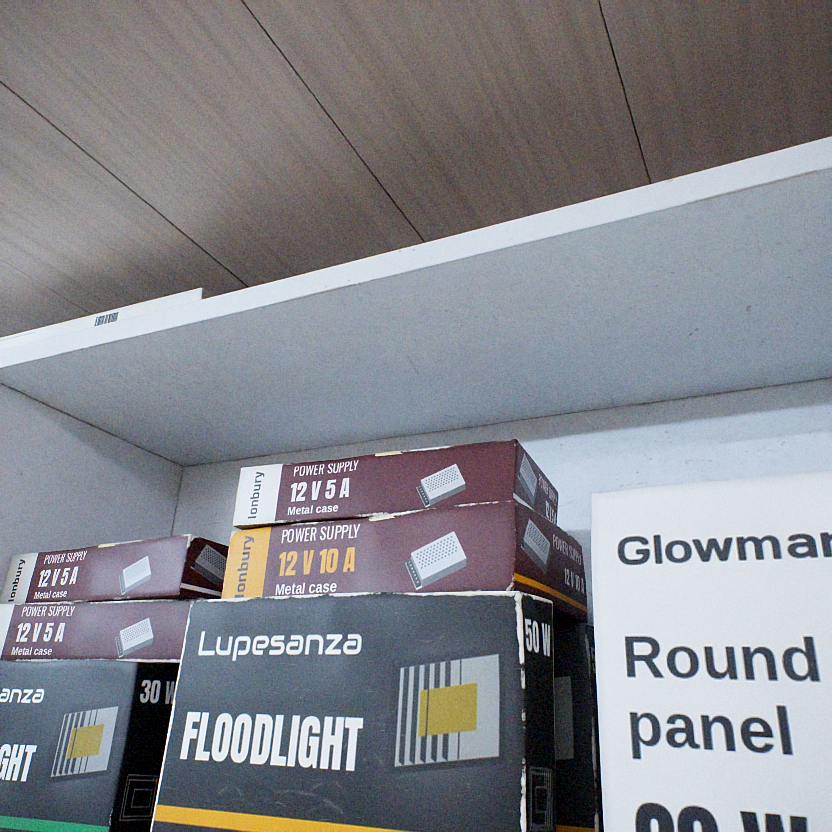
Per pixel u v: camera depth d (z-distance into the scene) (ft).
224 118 1.836
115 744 1.527
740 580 1.149
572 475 2.023
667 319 1.613
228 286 2.522
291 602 1.458
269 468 1.700
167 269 2.448
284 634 1.438
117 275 2.496
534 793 1.173
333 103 1.774
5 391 2.100
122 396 2.133
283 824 1.299
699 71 1.645
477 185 2.008
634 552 1.230
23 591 1.951
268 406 2.148
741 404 1.895
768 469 1.811
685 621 1.161
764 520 1.165
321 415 2.190
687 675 1.133
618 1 1.502
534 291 1.537
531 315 1.624
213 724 1.438
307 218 2.171
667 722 1.121
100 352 1.888
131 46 1.660
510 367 1.852
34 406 2.175
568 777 1.463
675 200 1.282
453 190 2.030
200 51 1.661
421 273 1.498
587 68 1.651
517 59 1.637
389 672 1.310
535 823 1.161
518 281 1.507
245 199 2.108
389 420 2.199
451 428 2.232
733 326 1.627
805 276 1.449
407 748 1.246
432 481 1.523
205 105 1.801
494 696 1.212
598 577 1.240
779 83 1.666
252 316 1.686
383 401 2.077
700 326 1.633
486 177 1.978
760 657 1.101
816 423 1.802
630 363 1.803
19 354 1.982
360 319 1.674
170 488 2.609
